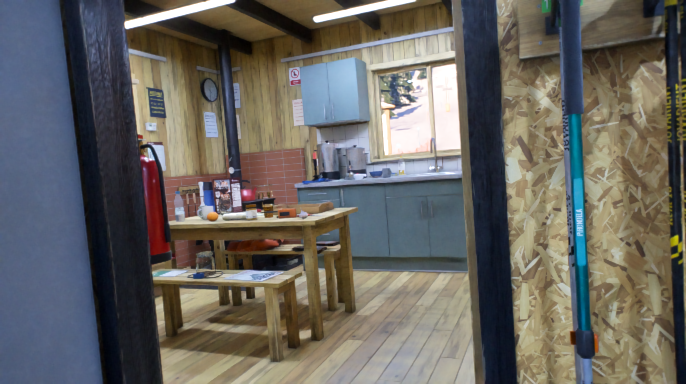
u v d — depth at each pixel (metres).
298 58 5.282
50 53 1.392
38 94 1.353
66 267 1.406
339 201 4.626
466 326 2.908
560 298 0.973
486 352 1.035
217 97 5.673
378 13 4.834
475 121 1.001
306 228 2.819
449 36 4.642
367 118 4.960
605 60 0.906
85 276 1.461
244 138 5.684
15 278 1.273
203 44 5.479
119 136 1.520
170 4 4.157
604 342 0.950
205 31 4.777
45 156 1.363
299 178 5.410
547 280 0.980
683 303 0.821
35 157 1.336
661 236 0.896
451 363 2.404
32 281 1.313
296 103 5.364
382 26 4.895
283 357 2.627
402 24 4.819
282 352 2.620
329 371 2.420
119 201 1.509
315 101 4.916
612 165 0.916
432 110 4.843
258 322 3.296
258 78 5.532
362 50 5.002
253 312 3.540
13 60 1.295
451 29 4.607
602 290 0.943
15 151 1.288
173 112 5.039
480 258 1.022
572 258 0.808
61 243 1.395
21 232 1.292
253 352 2.755
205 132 5.501
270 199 5.034
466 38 0.993
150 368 1.594
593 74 0.915
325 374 2.389
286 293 2.751
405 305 3.422
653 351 0.918
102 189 1.454
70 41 1.446
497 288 1.014
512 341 1.012
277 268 4.937
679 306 0.822
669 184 0.813
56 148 1.394
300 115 5.355
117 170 1.507
